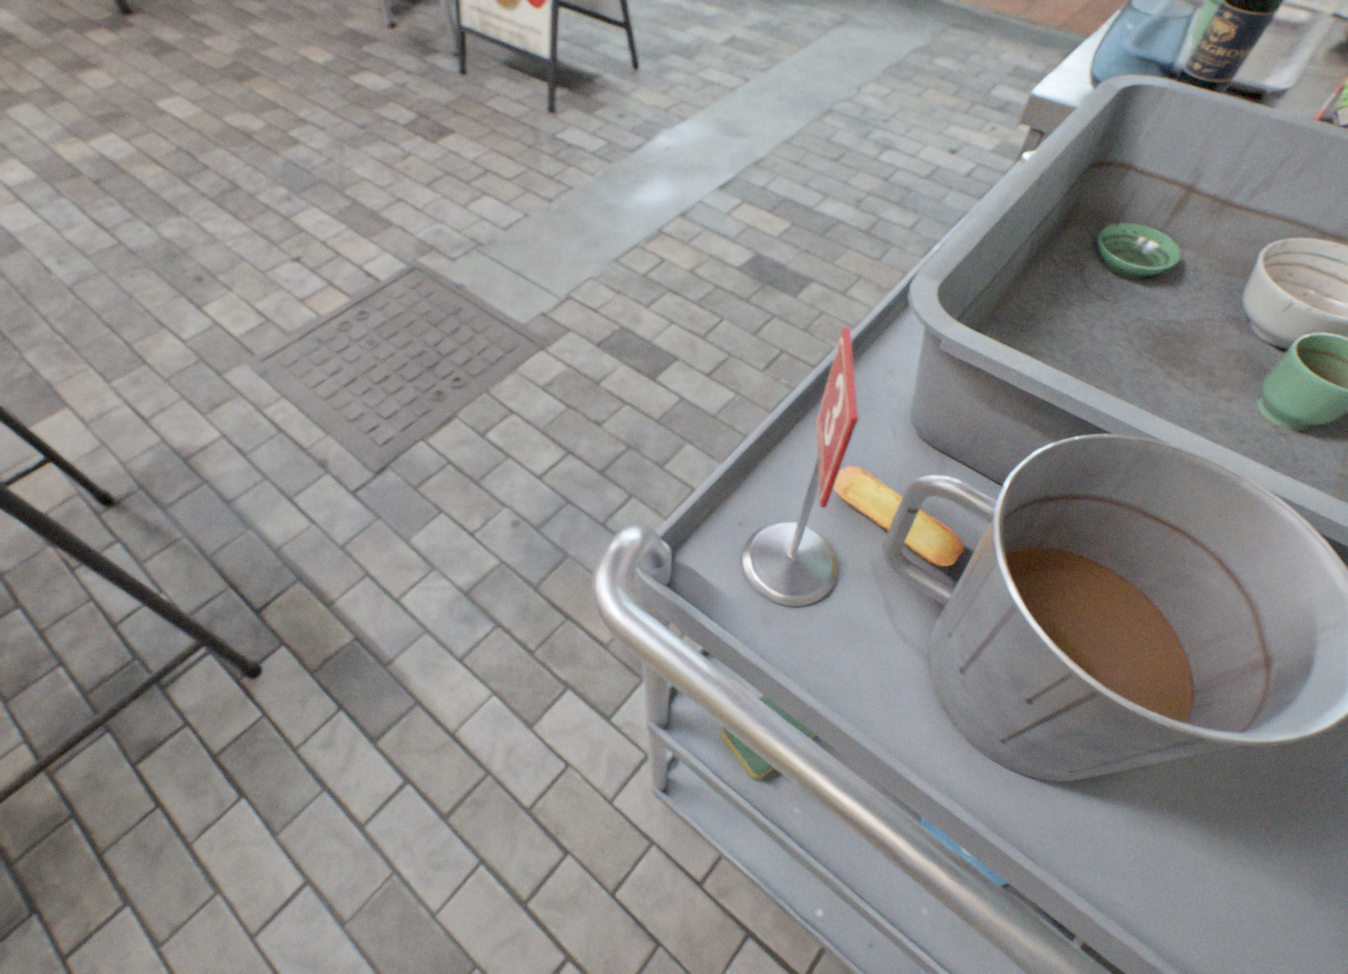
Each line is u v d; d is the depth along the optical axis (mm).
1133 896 361
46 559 1472
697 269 2036
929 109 2603
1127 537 394
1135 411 389
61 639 1364
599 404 1721
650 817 1166
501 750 1232
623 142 2473
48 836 1157
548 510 1537
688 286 1990
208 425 1694
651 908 1085
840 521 501
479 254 2087
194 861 1133
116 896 1103
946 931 644
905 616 457
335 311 1939
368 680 1310
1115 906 358
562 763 1220
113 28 3100
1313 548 316
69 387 1773
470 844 1145
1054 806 387
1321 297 607
